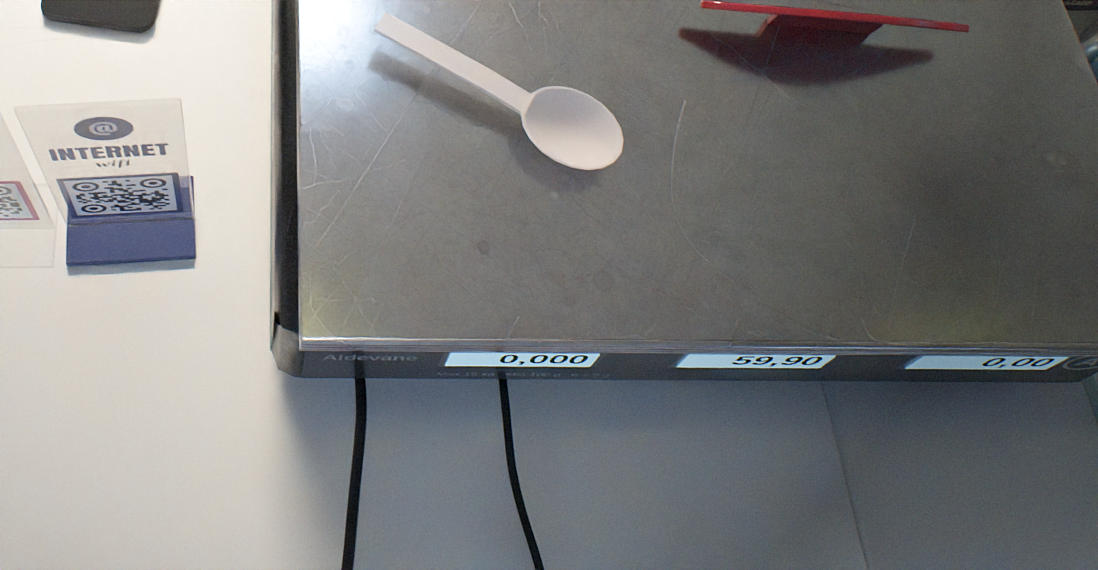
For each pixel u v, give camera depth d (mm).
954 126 523
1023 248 493
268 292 585
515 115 518
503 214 492
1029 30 552
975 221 499
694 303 475
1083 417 566
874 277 483
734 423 559
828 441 556
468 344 458
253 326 575
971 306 478
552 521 532
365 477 539
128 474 536
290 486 536
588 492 539
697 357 509
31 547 519
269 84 648
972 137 520
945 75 537
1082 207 504
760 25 548
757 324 471
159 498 531
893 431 559
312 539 525
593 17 547
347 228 487
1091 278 487
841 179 507
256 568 517
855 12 512
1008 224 498
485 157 506
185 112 637
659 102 524
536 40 539
